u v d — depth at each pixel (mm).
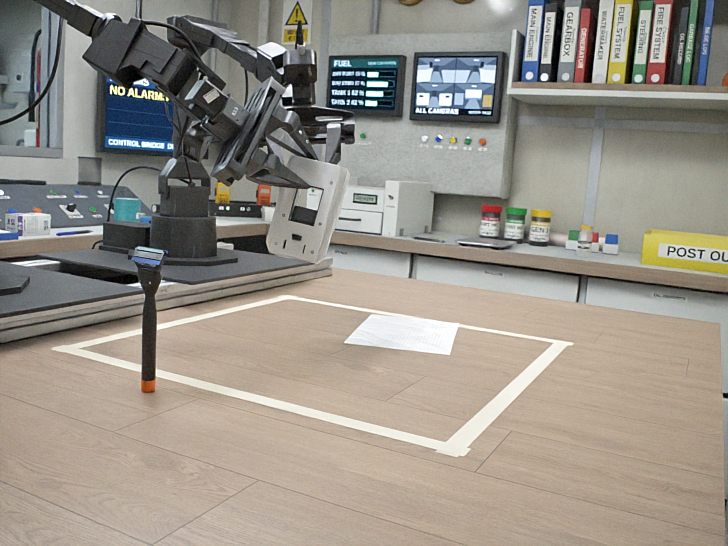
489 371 876
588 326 1199
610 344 1073
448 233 2821
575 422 709
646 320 1291
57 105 2440
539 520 496
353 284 1464
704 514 520
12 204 1988
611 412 747
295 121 865
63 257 1252
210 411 668
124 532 441
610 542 471
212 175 824
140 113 2649
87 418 626
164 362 816
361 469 563
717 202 2403
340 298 1297
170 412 657
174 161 1299
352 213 2547
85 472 520
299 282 1441
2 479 497
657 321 1289
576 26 2305
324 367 843
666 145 2459
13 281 951
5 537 423
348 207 2565
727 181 2382
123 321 1000
